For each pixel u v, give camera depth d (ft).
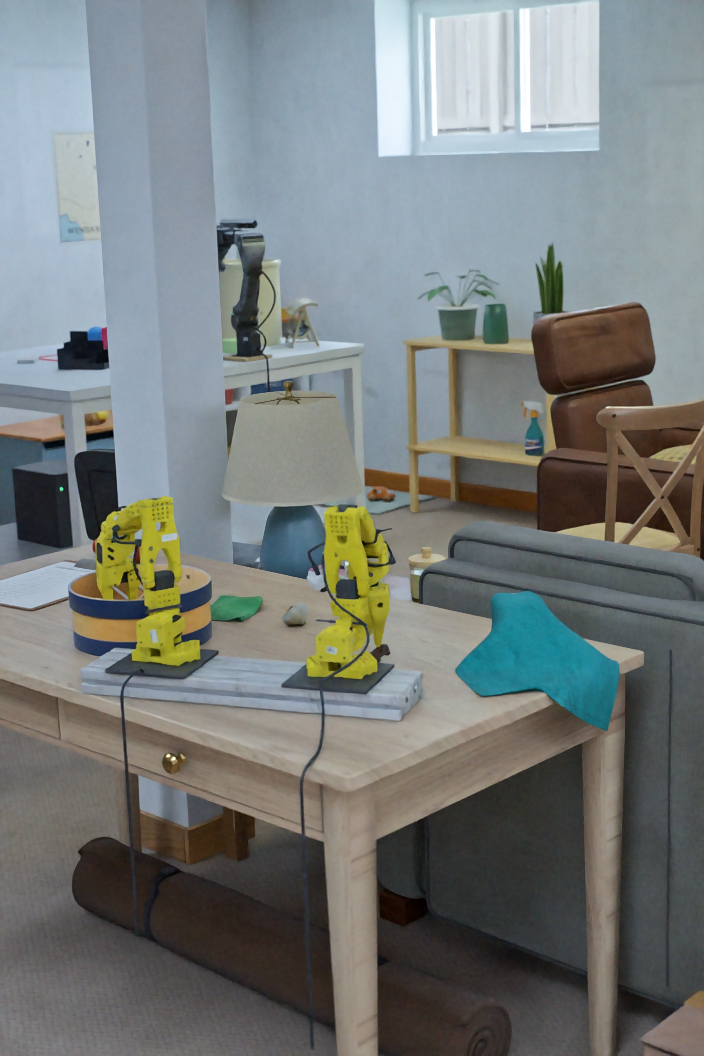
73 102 23.696
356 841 7.573
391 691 8.115
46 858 12.572
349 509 8.278
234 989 10.512
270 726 8.042
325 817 7.631
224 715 8.221
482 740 8.262
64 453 22.630
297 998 10.014
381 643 9.323
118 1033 10.033
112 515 8.965
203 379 11.889
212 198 11.727
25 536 19.574
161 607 8.684
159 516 8.646
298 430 11.379
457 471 24.535
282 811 7.905
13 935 11.344
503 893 10.378
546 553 10.025
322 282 25.846
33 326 23.698
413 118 24.994
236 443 11.600
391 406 25.330
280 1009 10.249
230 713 8.247
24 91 23.071
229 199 26.099
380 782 7.725
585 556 9.803
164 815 12.542
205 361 11.880
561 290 22.247
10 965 10.924
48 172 23.540
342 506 8.366
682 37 20.756
